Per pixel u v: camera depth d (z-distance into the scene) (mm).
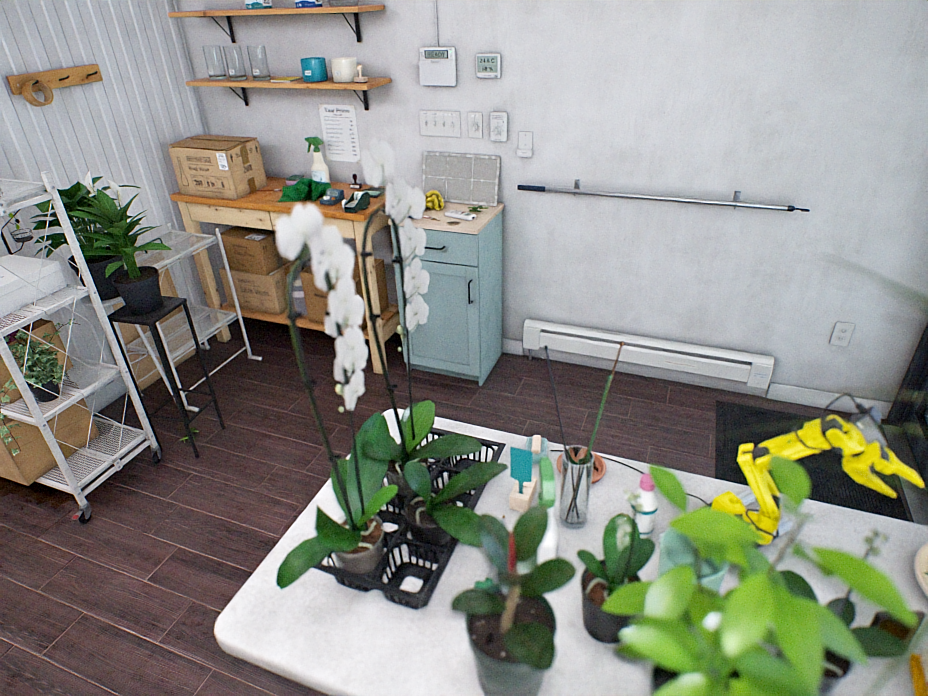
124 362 2399
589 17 2372
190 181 3014
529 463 1294
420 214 1202
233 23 2958
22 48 2402
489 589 1013
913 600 1136
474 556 1259
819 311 2608
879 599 617
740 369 2797
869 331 2573
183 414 2543
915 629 1015
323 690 1058
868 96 2169
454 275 2767
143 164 3002
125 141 2895
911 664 1023
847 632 726
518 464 1308
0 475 2384
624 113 2500
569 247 2891
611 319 3001
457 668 1054
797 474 741
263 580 1226
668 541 1137
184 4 3005
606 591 1051
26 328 2414
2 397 2063
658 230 2691
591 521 1329
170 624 1963
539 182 2785
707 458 2548
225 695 1758
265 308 3366
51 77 2502
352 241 3356
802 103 2253
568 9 2385
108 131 2802
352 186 3053
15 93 2383
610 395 2958
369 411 2915
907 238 2347
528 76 2568
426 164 2931
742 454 1143
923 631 448
